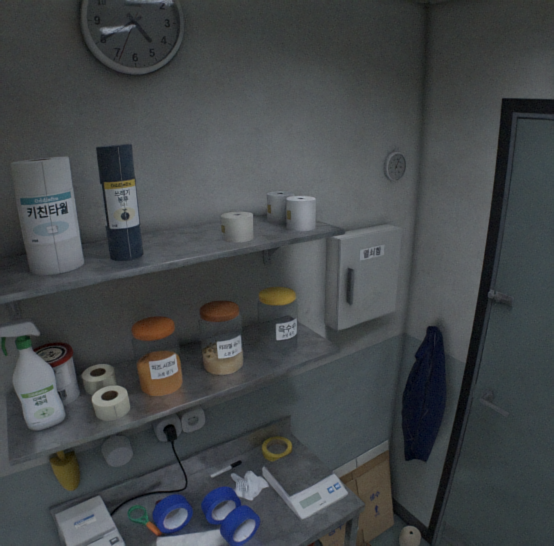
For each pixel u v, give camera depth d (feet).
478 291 4.967
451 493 5.933
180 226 3.793
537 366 4.462
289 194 3.837
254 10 3.535
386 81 4.622
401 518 7.054
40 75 2.787
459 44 4.421
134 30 2.995
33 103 2.822
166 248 3.168
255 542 3.832
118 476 4.169
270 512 4.179
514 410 4.810
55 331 3.412
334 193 4.678
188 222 3.825
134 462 4.233
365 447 6.564
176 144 3.544
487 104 4.334
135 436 4.153
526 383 4.616
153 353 3.557
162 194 3.610
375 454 6.719
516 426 4.817
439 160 5.054
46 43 2.737
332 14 3.978
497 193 4.487
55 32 2.746
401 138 5.011
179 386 3.466
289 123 4.099
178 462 4.322
